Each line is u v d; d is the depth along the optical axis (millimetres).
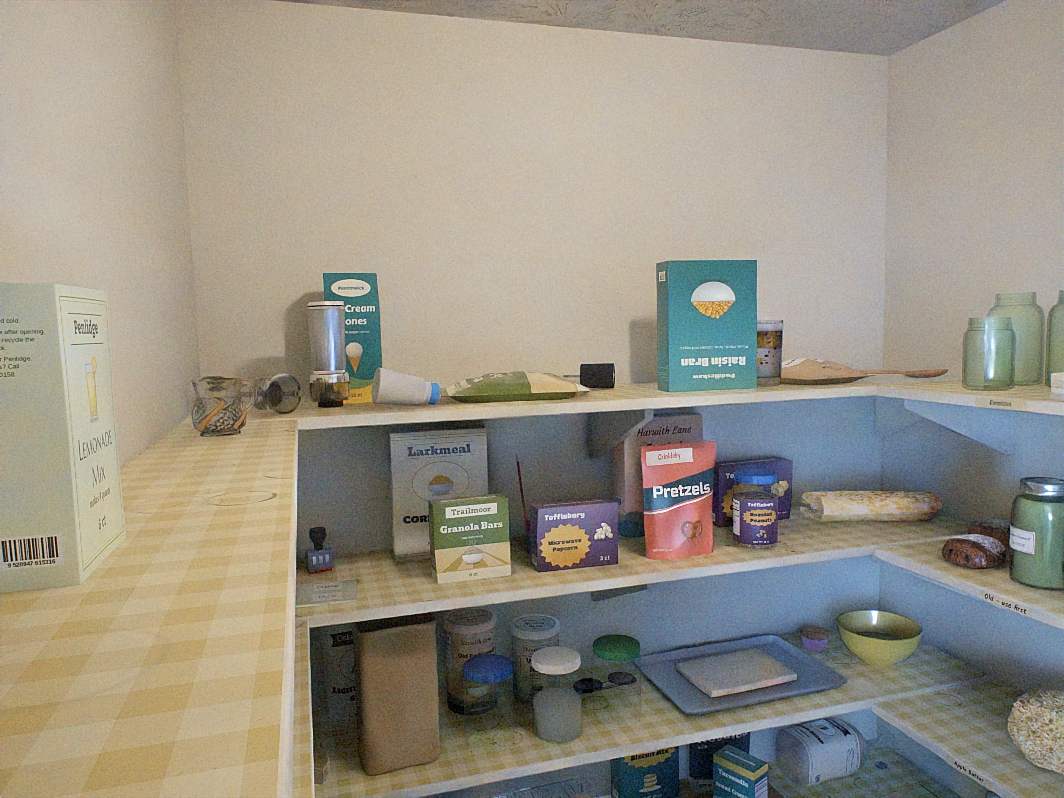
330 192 1520
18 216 548
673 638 1825
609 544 1457
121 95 912
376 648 1327
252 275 1492
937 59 1721
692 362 1485
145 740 249
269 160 1484
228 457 828
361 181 1535
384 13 1522
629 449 1623
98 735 253
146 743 248
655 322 1744
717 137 1750
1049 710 1291
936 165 1739
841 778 1845
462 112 1581
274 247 1499
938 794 1773
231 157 1464
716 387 1500
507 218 1626
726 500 1706
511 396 1374
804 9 1569
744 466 1715
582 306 1691
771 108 1783
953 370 1724
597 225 1685
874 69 1853
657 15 1580
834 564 1940
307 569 1455
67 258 661
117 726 259
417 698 1363
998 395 1265
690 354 1482
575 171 1661
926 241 1778
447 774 1345
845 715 1989
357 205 1537
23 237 556
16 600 388
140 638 334
